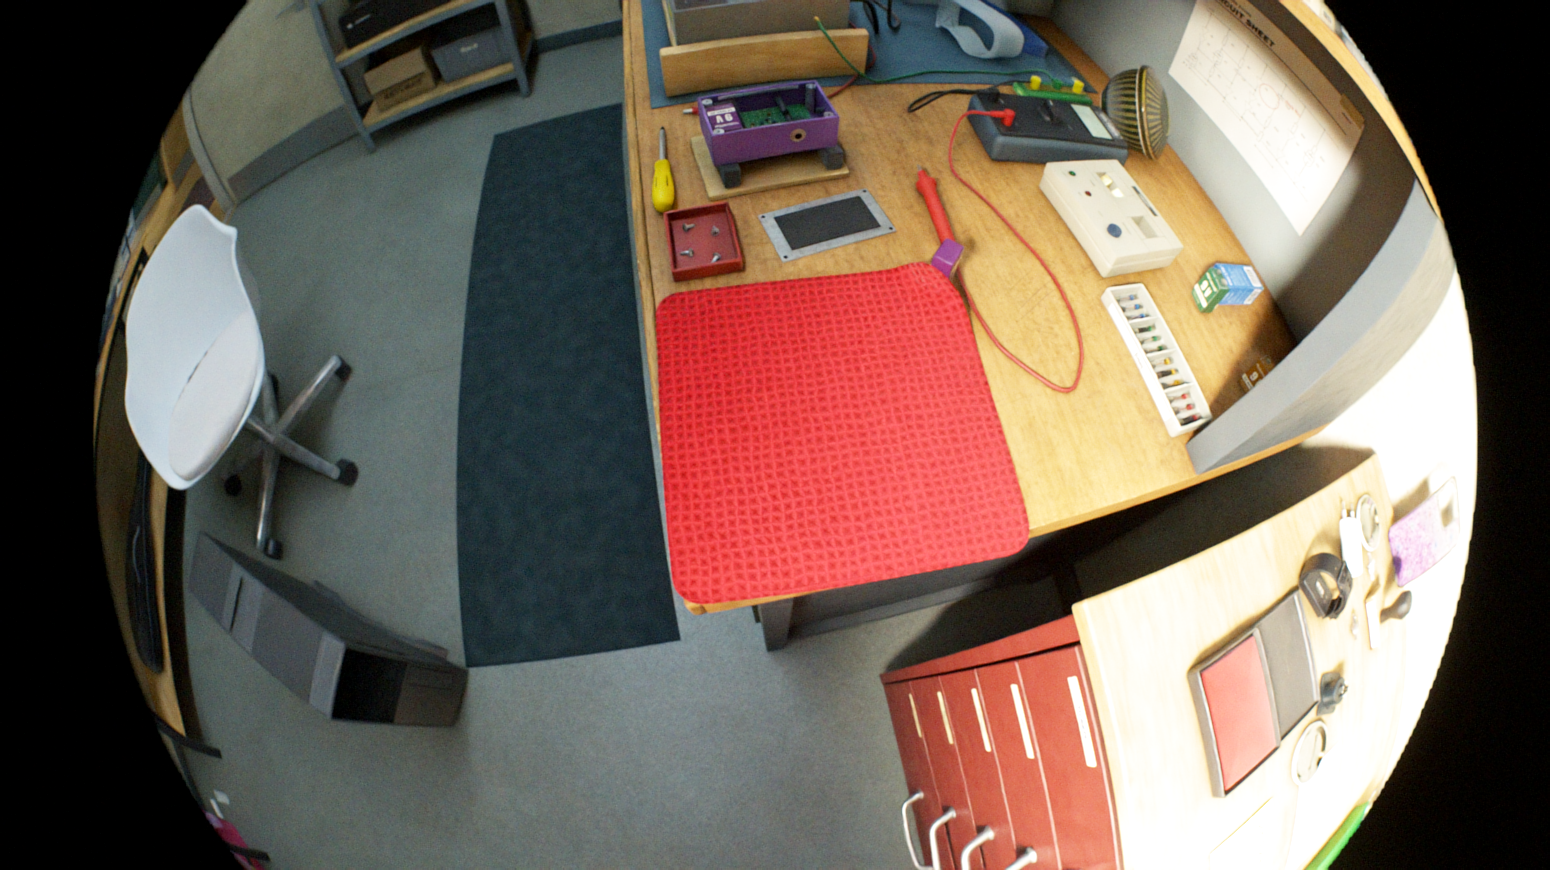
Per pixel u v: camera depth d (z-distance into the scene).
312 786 0.985
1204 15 0.445
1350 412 0.452
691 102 0.616
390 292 1.623
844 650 1.233
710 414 0.449
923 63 0.664
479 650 1.197
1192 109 0.562
